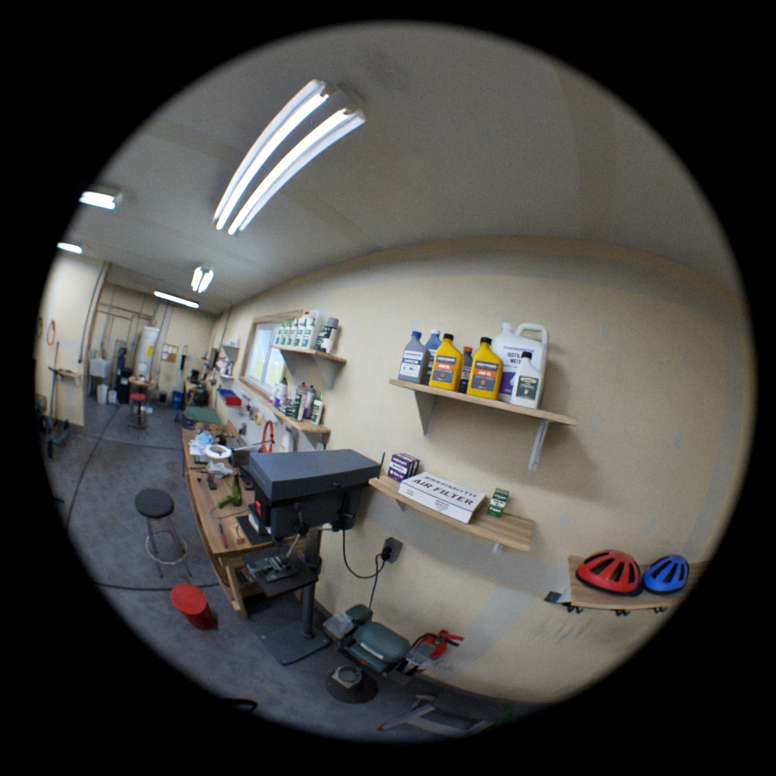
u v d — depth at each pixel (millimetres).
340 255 1387
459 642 560
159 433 2590
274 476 581
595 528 455
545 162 358
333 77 173
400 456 863
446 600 685
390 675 277
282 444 1328
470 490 737
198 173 453
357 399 1155
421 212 836
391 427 1012
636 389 464
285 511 621
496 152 405
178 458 2323
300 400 1173
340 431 1192
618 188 266
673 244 248
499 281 820
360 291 1286
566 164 319
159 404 3595
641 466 404
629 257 469
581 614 322
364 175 648
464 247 933
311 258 1477
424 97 255
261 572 589
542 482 622
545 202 530
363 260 1333
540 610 445
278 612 938
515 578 566
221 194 673
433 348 852
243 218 876
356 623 518
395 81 202
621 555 277
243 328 2648
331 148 498
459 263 938
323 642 768
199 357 4659
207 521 827
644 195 202
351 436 1141
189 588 562
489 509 650
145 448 1944
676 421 330
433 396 895
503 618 515
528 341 622
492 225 787
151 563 586
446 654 556
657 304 403
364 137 446
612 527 413
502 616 522
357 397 1157
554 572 487
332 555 1103
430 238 1025
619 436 484
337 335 1334
